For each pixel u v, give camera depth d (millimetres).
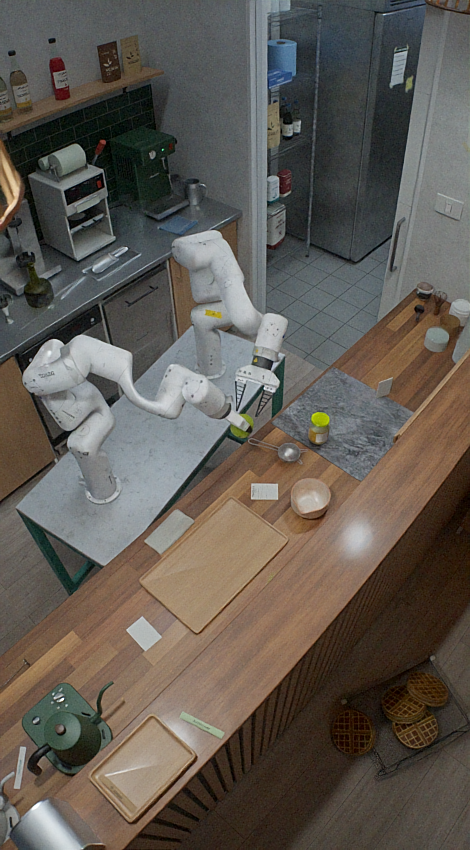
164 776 1087
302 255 4276
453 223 2181
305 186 4020
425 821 1838
